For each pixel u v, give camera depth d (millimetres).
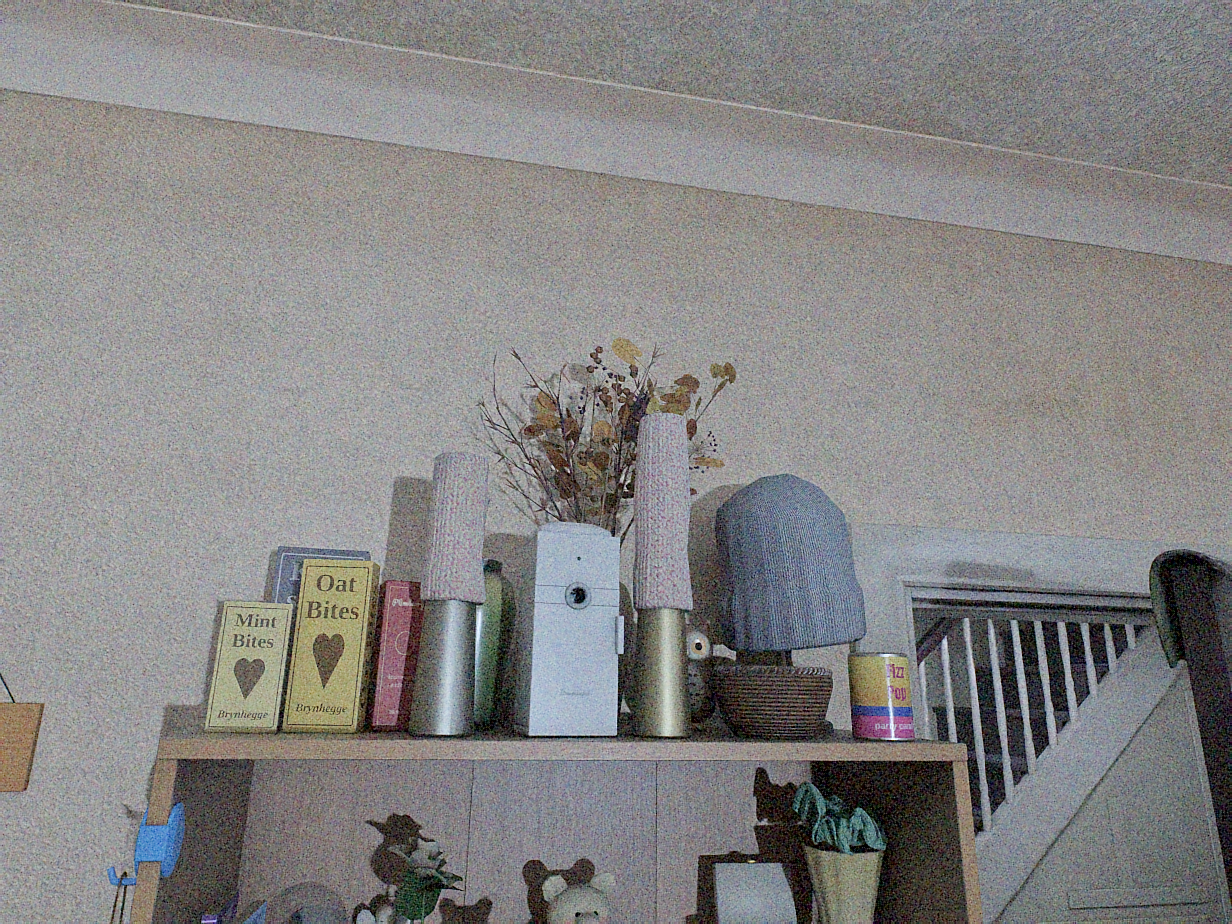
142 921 636
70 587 982
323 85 1218
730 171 1351
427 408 1139
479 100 1254
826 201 1381
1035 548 1250
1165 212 1500
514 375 1180
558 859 980
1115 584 1272
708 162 1343
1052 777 3051
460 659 779
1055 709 3491
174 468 1047
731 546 1013
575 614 817
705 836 1023
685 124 1309
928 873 835
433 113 1255
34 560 983
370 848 942
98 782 931
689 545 1161
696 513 1177
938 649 4092
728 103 1278
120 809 927
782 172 1368
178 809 671
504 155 1276
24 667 948
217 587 1016
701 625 1130
